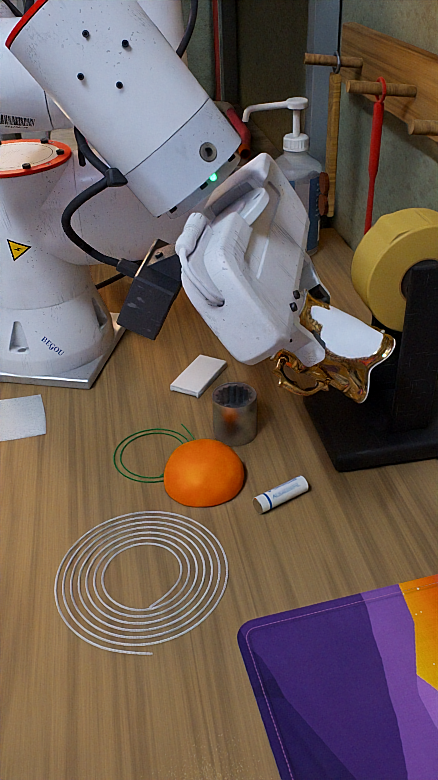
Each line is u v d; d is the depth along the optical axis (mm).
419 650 466
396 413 611
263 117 1471
